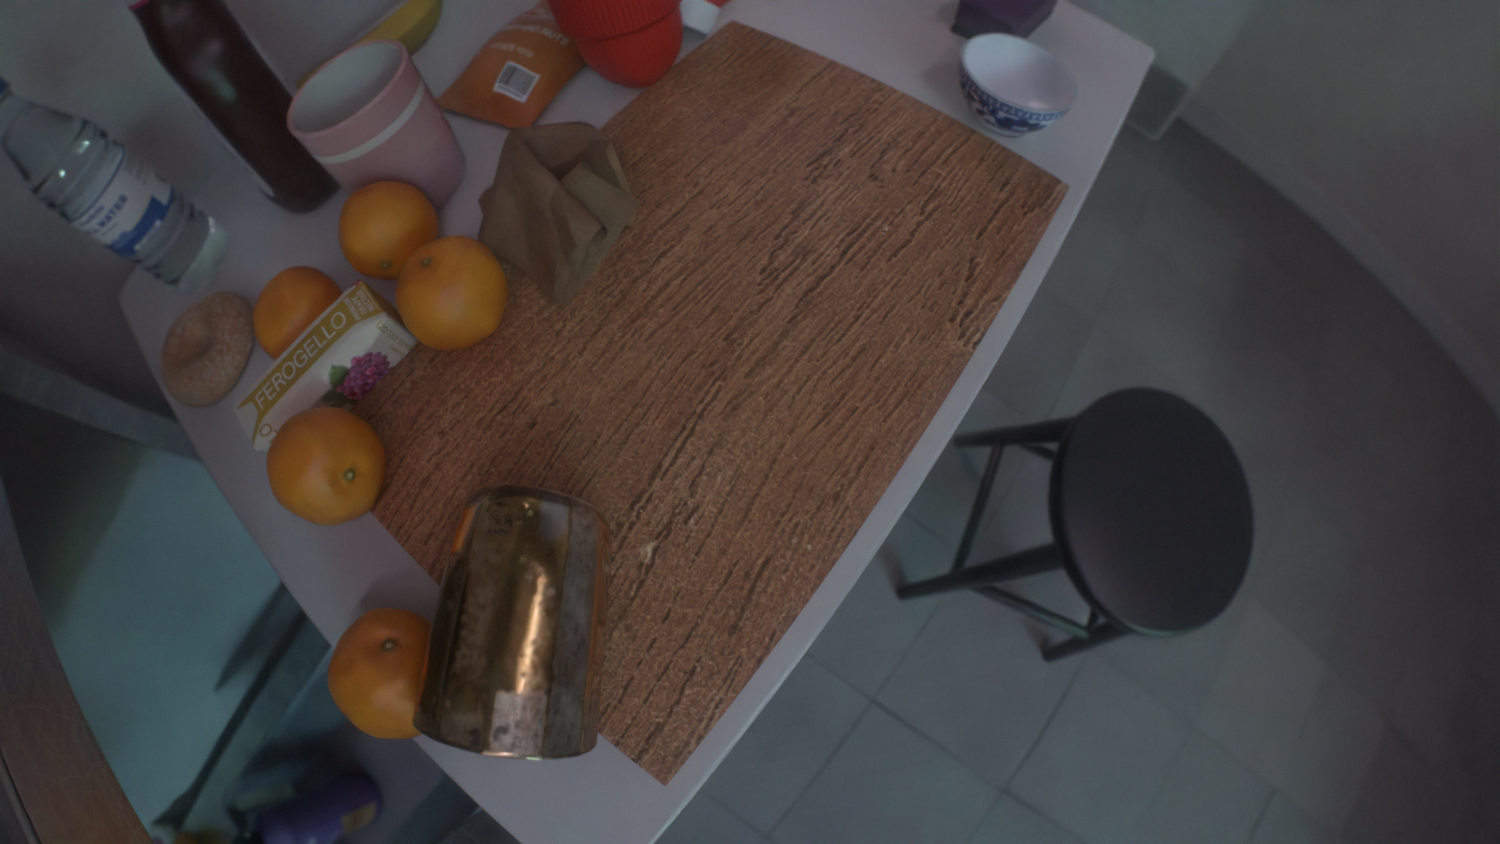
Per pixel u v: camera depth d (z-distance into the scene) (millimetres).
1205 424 544
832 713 899
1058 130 317
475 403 281
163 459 476
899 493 259
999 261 286
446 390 284
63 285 301
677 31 302
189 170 355
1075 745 845
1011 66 313
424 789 707
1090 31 349
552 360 285
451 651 179
